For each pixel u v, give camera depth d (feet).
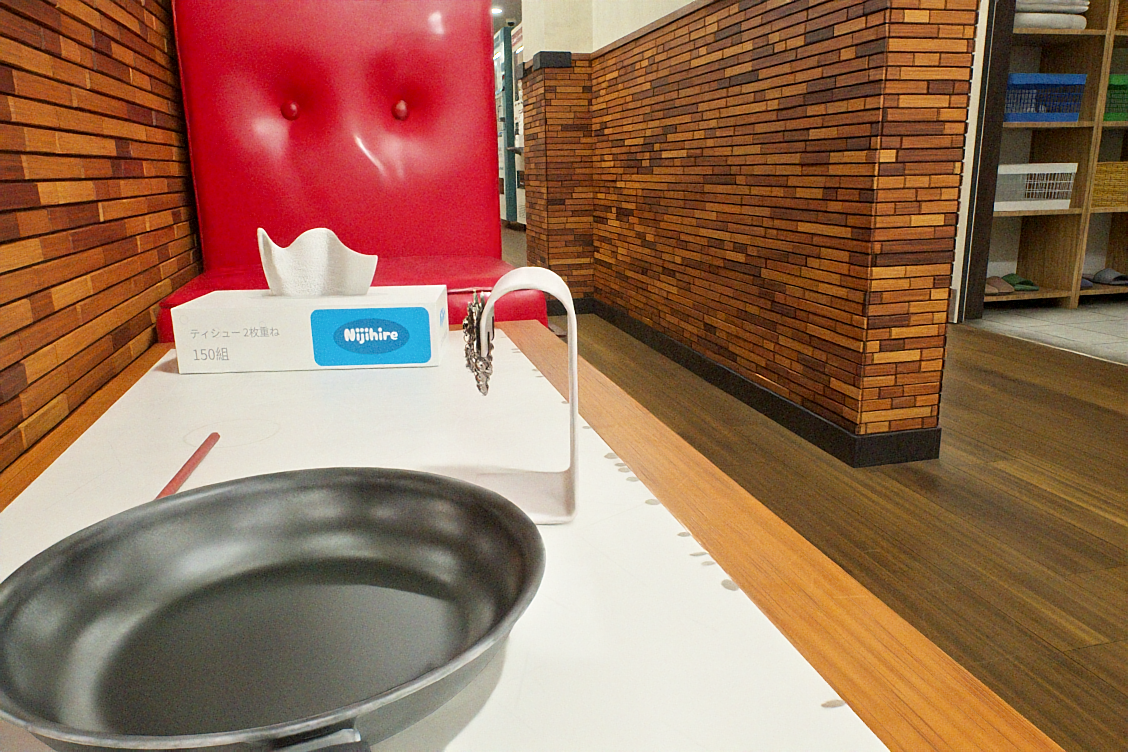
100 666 1.009
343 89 4.236
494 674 1.012
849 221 5.038
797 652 1.045
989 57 8.894
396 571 1.240
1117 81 9.993
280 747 0.727
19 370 2.098
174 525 1.228
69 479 1.693
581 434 1.915
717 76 6.692
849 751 0.868
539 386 2.343
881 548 4.102
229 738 0.712
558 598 1.188
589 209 10.522
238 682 0.975
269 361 2.564
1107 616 3.455
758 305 6.293
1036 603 3.567
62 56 2.626
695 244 7.398
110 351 2.871
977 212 9.617
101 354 2.770
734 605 1.160
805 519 4.453
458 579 1.190
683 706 0.945
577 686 0.986
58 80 2.587
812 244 5.499
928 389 5.198
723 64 6.572
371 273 2.651
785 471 5.152
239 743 0.734
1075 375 7.288
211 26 4.052
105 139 2.982
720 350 7.044
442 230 4.506
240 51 4.098
